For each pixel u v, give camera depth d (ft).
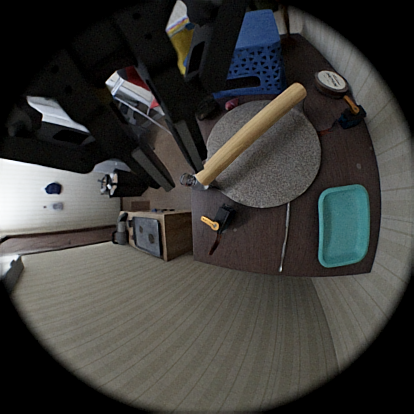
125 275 1.544
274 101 0.380
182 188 4.337
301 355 0.302
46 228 2.853
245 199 0.671
